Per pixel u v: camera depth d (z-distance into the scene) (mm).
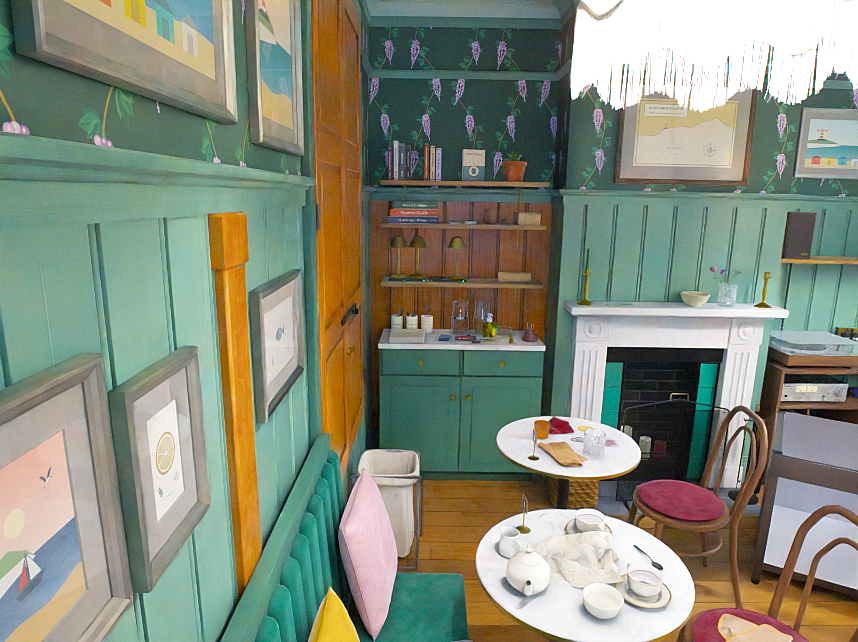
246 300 1218
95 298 668
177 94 809
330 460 1844
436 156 3375
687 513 2379
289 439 1611
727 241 3314
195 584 959
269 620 1130
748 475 2349
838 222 3626
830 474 2388
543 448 2350
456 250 3539
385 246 3686
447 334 3638
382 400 3471
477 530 3090
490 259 3699
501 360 3410
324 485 1683
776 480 2525
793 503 3064
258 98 1193
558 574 1575
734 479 3553
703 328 3358
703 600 2550
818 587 2631
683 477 3635
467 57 3429
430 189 3561
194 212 907
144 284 776
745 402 3453
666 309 3203
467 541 2989
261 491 1342
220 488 1073
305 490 1537
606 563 1577
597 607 1376
